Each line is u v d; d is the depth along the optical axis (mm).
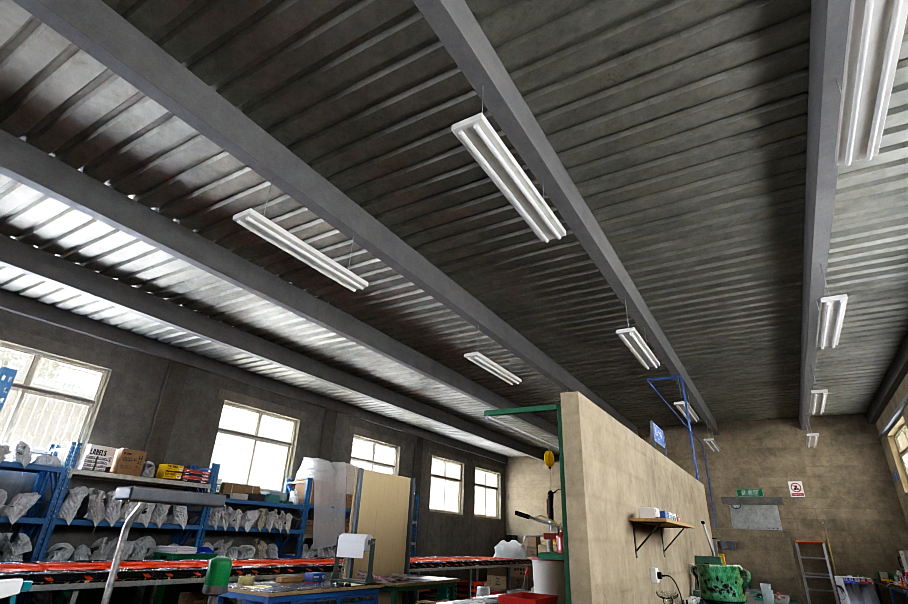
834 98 2892
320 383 10019
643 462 3720
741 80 3142
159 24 2956
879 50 2117
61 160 4115
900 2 1902
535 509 16728
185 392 8416
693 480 5734
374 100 3454
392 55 3082
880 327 6449
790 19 2801
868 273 5227
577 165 3965
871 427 10204
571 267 5370
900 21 1999
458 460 15284
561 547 2578
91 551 6870
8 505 5714
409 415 12445
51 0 2603
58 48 3136
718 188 4093
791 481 10537
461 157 3885
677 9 2744
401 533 5307
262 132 3681
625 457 3295
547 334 7141
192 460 8300
